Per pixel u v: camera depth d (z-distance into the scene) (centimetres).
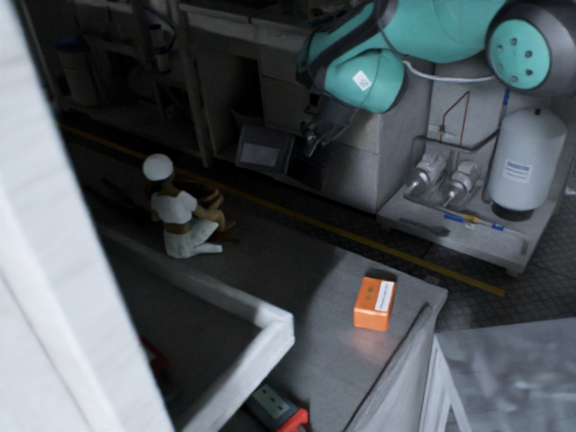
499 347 90.5
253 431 72.8
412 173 249.5
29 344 23.1
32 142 17.1
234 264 99.5
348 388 78.3
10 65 15.6
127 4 270.7
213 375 47.8
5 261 19.8
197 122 277.7
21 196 17.4
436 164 258.0
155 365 46.3
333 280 96.4
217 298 53.3
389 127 229.2
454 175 250.5
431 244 246.7
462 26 59.8
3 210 17.2
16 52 15.7
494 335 92.6
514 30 48.1
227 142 293.2
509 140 219.1
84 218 20.0
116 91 344.4
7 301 21.4
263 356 47.5
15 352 22.5
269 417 71.8
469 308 214.0
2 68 15.5
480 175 258.2
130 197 114.1
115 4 275.4
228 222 108.0
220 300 53.2
